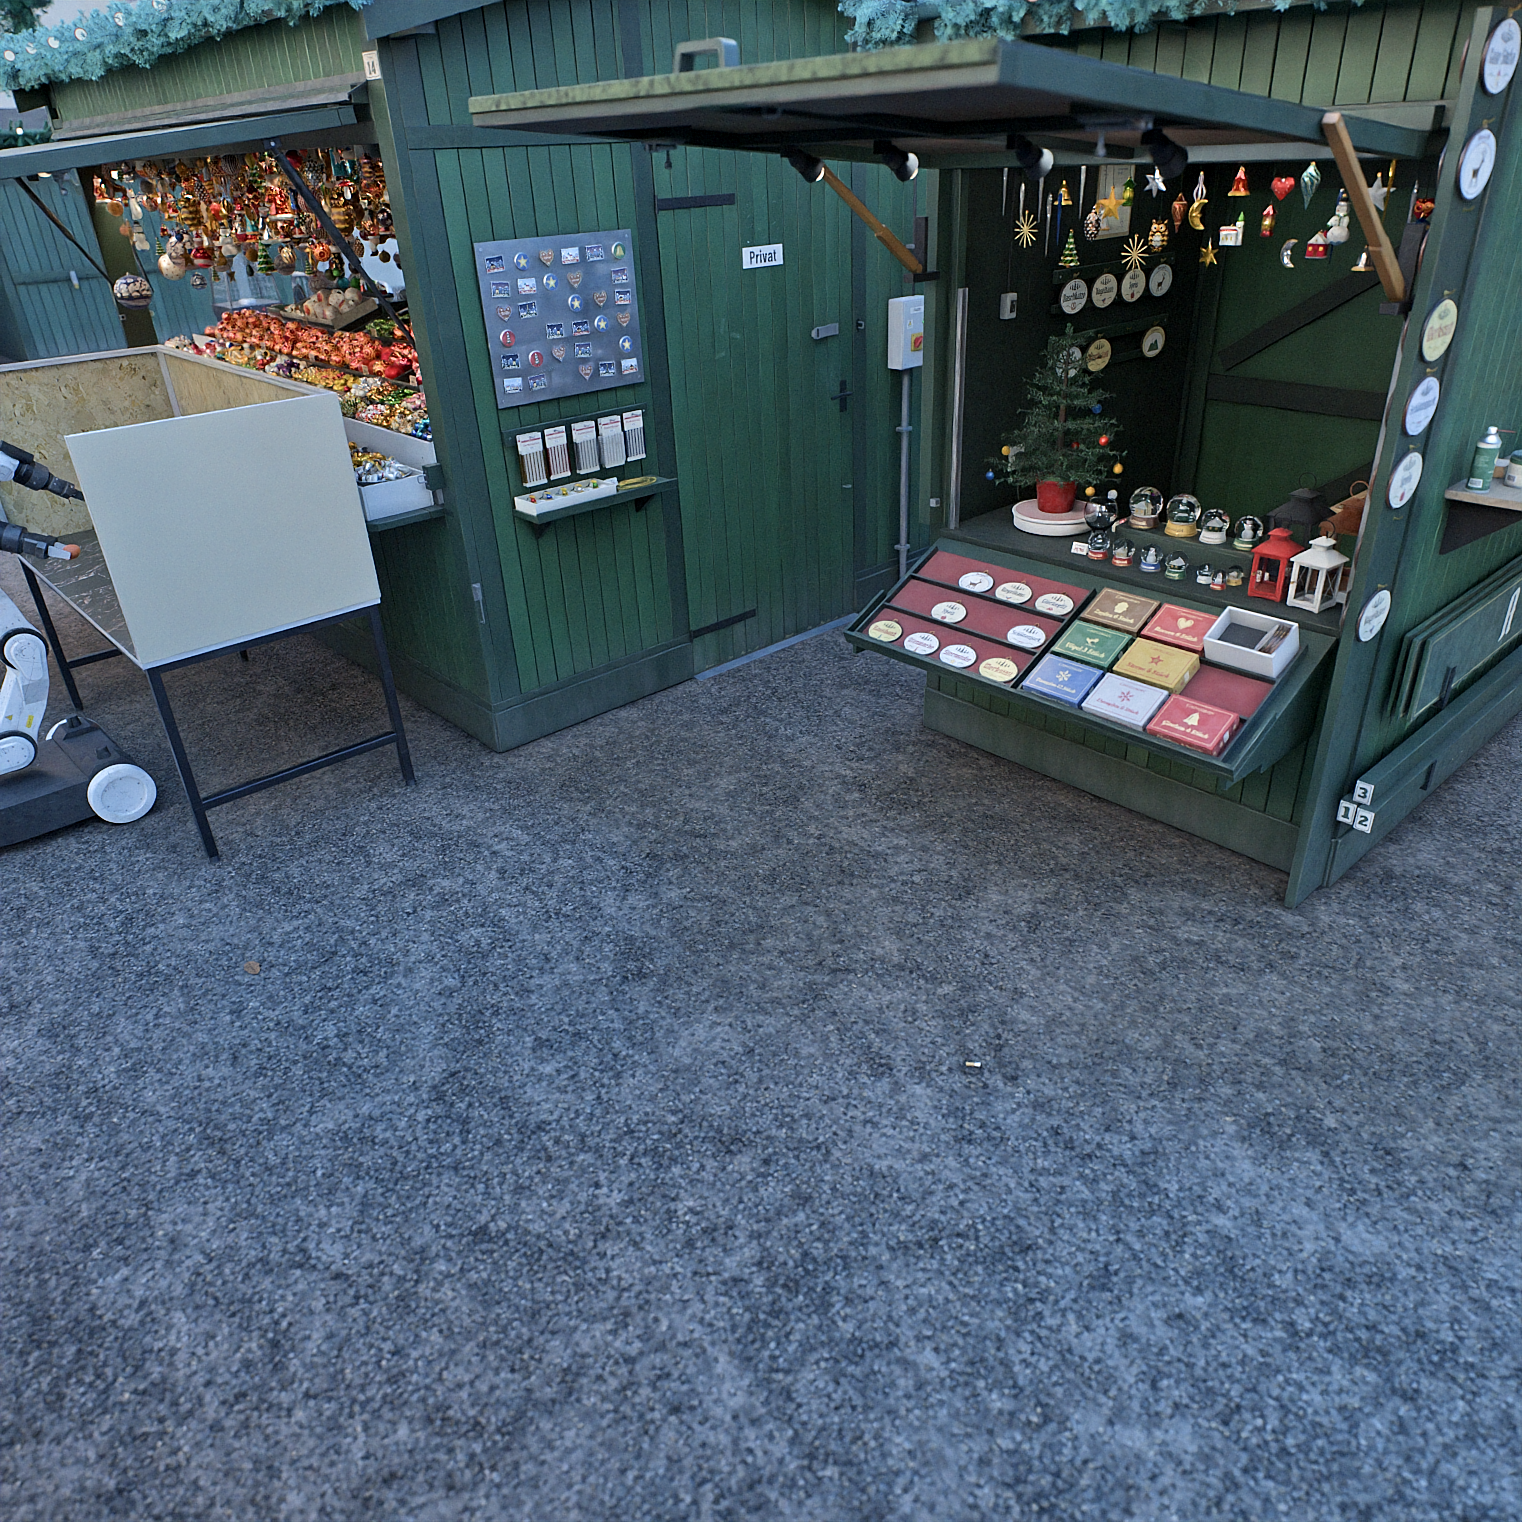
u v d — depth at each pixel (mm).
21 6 5411
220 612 3354
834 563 5105
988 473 3808
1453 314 2505
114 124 4763
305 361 4969
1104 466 4450
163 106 4432
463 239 3483
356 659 4982
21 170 2791
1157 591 3307
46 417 4299
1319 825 3074
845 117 2133
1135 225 4067
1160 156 2060
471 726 4295
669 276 4024
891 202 4628
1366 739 3074
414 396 4176
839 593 5195
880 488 5151
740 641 4862
